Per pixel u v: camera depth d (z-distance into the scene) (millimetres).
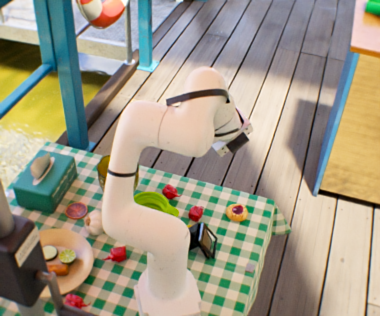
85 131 2499
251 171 2492
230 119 1045
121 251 1134
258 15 3908
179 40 3524
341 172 2218
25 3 3947
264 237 1224
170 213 1136
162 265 901
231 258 1168
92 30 3597
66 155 1311
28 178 1239
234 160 2551
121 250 1136
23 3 3947
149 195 1191
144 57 3157
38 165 1240
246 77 3174
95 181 1347
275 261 2069
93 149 2584
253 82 3131
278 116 2861
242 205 1282
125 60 3168
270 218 1279
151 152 2574
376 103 1935
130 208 897
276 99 2994
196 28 3680
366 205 2339
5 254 664
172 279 934
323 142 2568
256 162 2546
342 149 2135
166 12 3875
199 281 1114
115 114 2813
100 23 2318
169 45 3461
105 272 1122
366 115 1986
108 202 883
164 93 2997
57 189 1238
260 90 3095
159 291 964
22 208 1260
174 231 867
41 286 770
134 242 885
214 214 1273
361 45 1815
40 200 1219
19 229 688
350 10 4091
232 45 3500
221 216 1269
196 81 837
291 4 4116
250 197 1324
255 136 2709
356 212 2301
